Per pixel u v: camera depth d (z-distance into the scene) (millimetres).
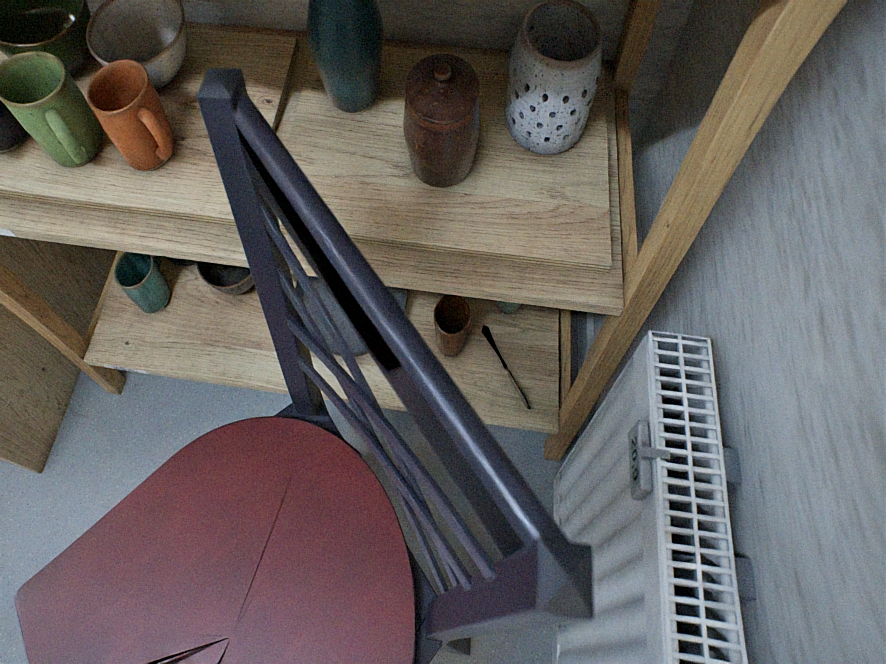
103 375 1188
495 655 1038
